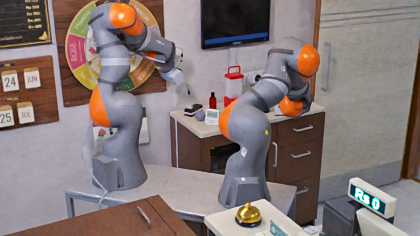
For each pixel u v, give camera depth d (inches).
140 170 98.52
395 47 141.25
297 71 92.87
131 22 91.66
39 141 109.79
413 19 140.66
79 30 104.70
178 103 123.41
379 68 141.31
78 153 115.00
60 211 117.39
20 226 113.84
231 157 90.20
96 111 92.86
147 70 114.85
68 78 107.84
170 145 126.09
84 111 112.54
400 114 150.70
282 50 91.59
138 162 98.20
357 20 132.67
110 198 93.77
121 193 95.39
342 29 131.59
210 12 117.00
